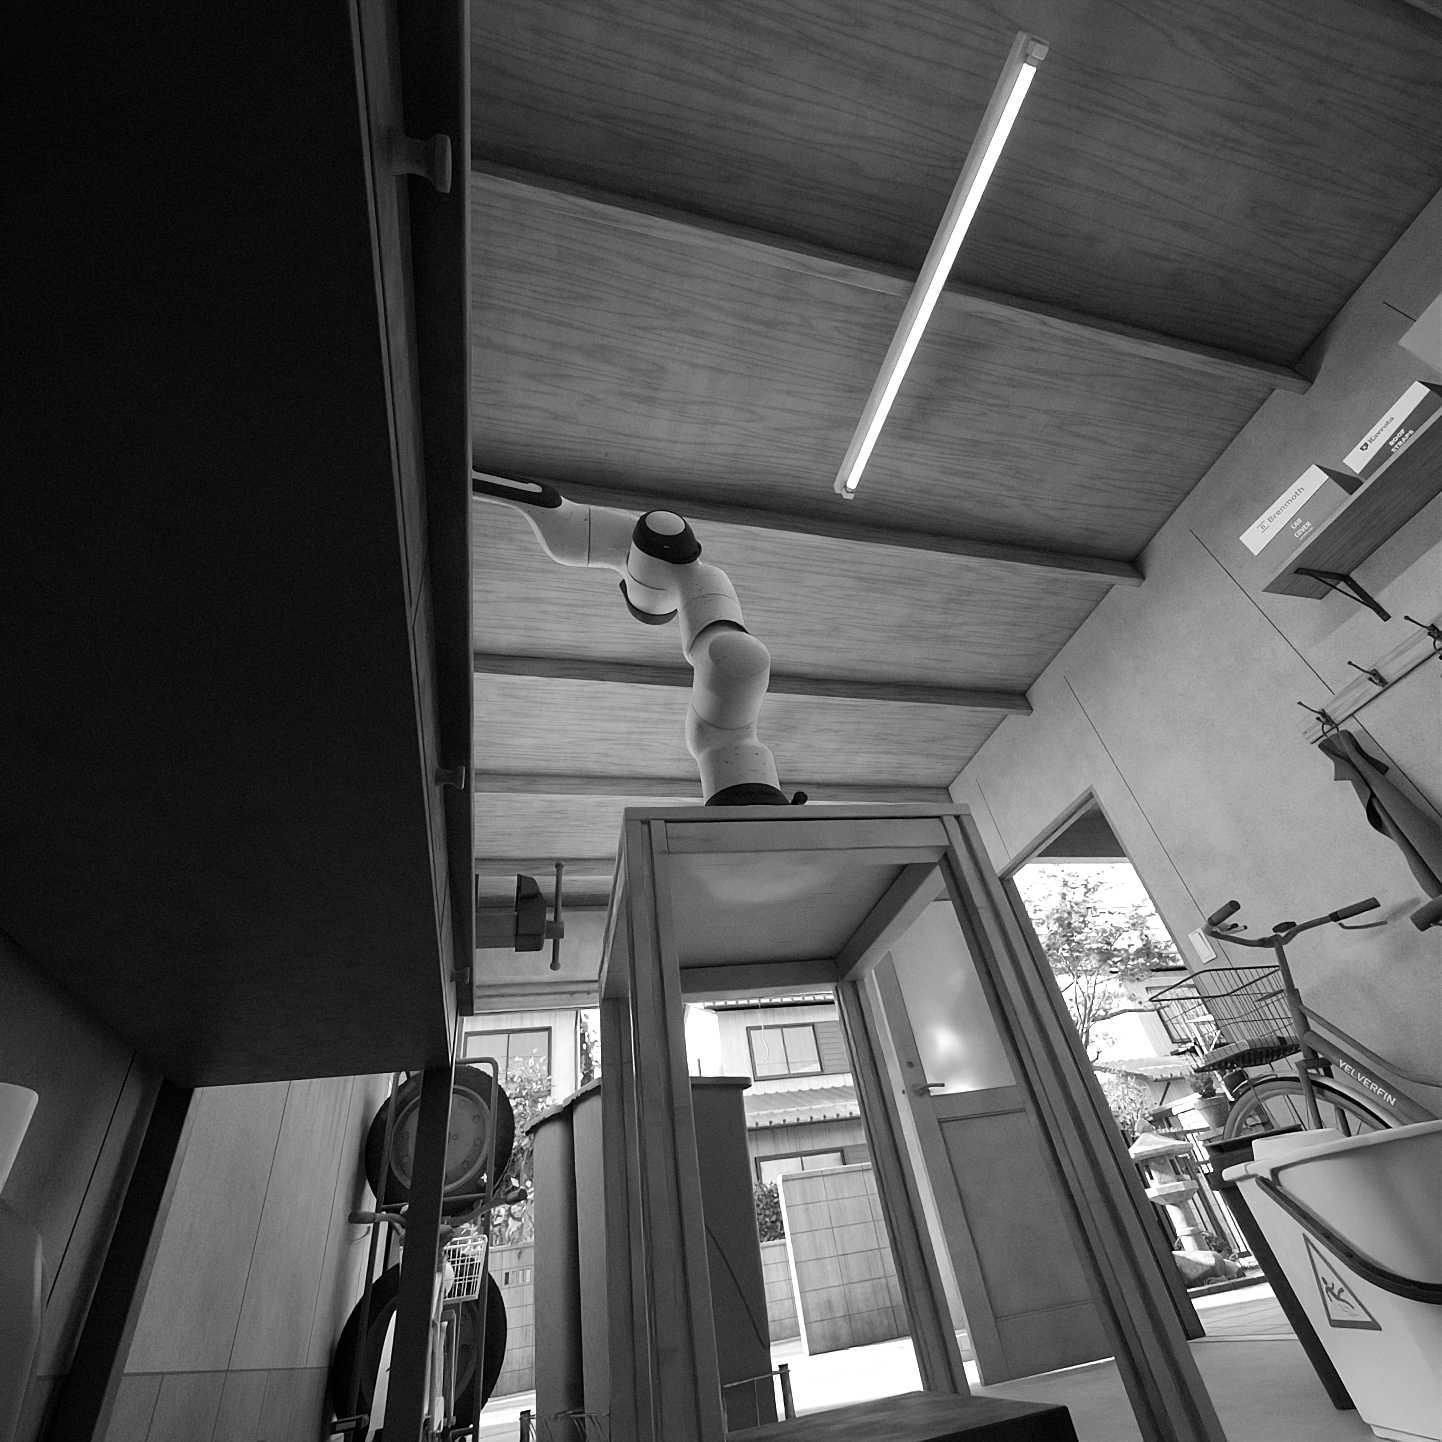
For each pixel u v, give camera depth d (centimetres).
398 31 33.2
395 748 56.1
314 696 50.7
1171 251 232.1
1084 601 351.8
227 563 41.7
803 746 410.3
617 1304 79.3
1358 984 238.9
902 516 297.1
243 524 40.0
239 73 26.4
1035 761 391.6
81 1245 90.9
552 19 171.1
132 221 29.3
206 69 26.2
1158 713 318.6
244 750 53.9
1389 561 237.0
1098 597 351.1
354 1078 262.1
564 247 207.0
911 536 300.8
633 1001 63.9
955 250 203.9
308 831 62.8
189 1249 124.3
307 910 73.0
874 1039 103.7
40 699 47.4
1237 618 286.0
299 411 35.9
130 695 48.2
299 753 55.0
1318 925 234.6
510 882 480.5
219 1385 140.6
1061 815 371.0
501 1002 460.6
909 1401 70.9
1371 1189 128.8
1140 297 242.0
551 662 328.0
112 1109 96.5
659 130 189.9
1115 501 307.1
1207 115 205.1
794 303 227.7
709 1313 49.3
